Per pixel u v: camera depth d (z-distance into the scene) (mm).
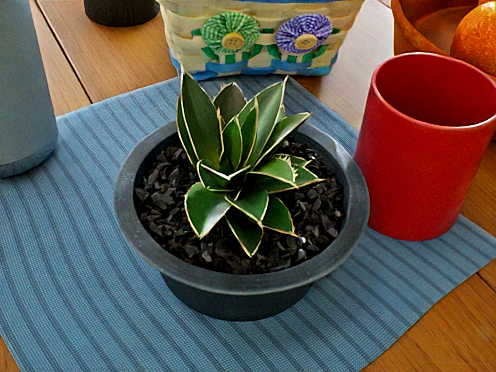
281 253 320
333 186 357
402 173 366
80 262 379
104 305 356
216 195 322
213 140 349
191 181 357
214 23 454
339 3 455
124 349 336
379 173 379
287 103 511
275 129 336
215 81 530
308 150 381
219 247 317
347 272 382
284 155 356
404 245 401
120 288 366
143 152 367
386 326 354
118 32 585
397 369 335
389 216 393
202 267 315
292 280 301
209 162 343
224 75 520
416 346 346
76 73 533
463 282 381
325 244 327
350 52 577
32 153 420
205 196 316
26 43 378
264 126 341
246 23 456
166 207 336
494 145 483
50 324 345
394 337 349
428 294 372
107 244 390
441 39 586
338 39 498
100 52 557
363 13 634
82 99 503
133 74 534
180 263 306
